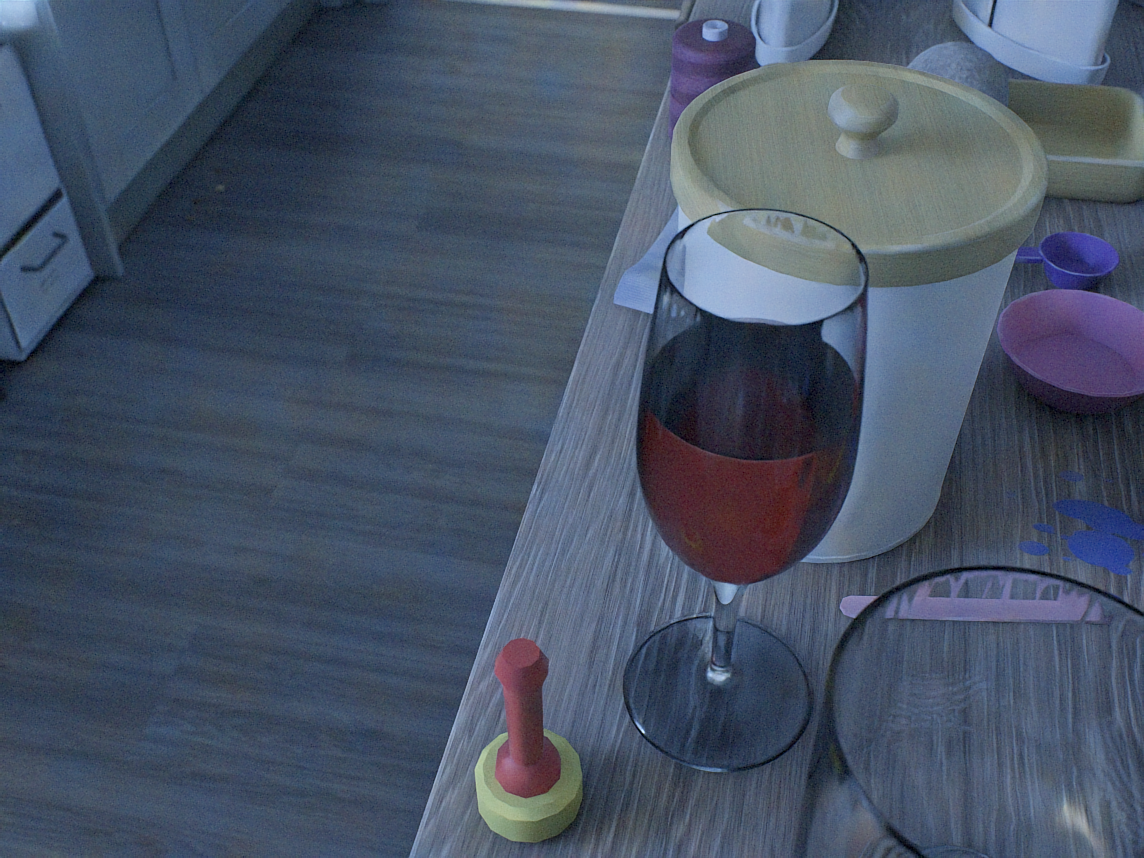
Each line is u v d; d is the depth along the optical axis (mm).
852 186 451
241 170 2515
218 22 2453
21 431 1951
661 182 762
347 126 2642
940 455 518
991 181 453
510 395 2007
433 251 2304
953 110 491
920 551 541
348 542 1777
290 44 2925
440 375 2045
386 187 2465
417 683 1599
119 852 1430
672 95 773
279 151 2569
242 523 1805
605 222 2371
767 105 495
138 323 2150
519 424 1957
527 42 2925
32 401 2003
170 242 2330
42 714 1568
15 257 1980
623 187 2461
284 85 2777
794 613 517
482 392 2013
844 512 515
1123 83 851
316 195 2446
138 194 2368
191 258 2292
